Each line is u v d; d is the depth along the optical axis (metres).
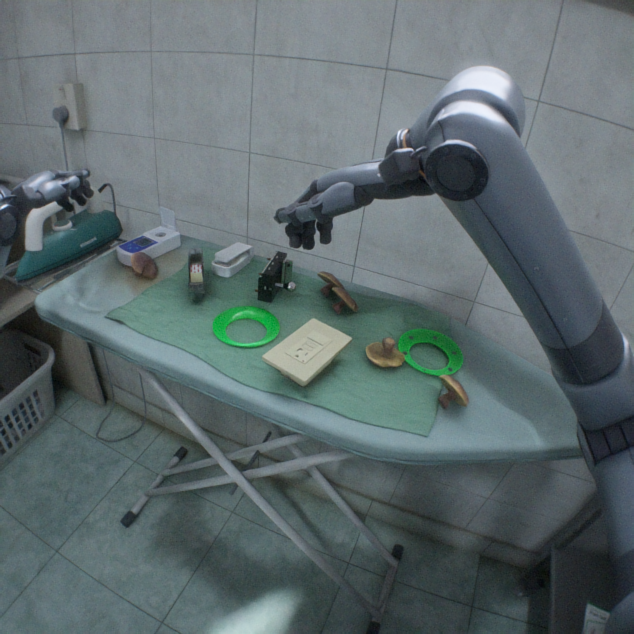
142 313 0.644
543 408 0.549
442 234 0.729
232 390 0.535
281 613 1.000
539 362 0.776
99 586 0.988
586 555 0.879
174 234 0.823
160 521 1.186
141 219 1.002
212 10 0.662
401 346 0.628
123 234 1.057
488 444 0.491
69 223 0.781
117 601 0.963
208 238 0.948
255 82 0.711
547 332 0.311
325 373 0.574
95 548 1.078
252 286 0.742
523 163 0.245
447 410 0.535
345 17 0.594
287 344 0.558
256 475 0.862
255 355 0.591
